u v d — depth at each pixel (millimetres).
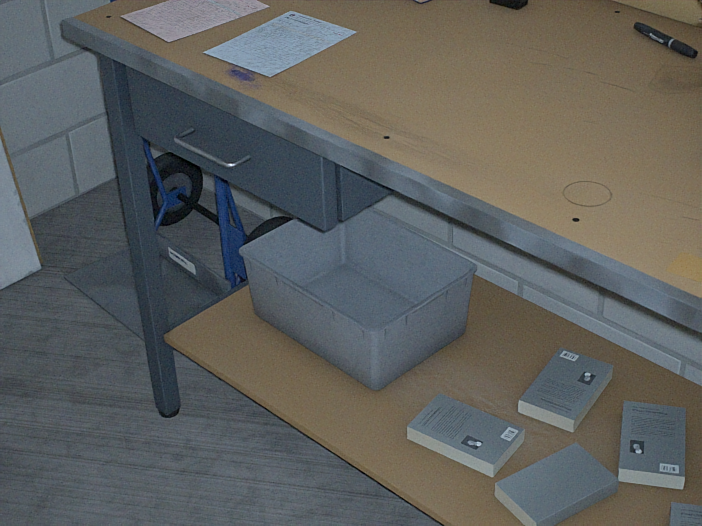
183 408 2662
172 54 2010
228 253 2885
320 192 1904
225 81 1924
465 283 2397
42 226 3274
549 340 2463
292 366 2422
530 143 1736
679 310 1433
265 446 2557
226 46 2026
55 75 3180
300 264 2610
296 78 1925
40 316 2949
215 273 2946
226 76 1938
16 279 3054
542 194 1625
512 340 2467
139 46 2039
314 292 2614
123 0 2199
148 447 2566
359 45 2016
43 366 2794
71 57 3197
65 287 3043
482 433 2206
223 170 2069
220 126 2019
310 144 1791
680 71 1904
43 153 3248
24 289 3042
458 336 2472
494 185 1647
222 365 2431
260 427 2605
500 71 1923
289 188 1958
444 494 2127
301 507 2413
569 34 2025
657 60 1937
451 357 2429
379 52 1992
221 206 2812
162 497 2447
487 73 1918
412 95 1866
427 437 2209
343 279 2649
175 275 3051
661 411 2239
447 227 2757
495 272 2708
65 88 3219
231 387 2714
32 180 3255
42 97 3177
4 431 2620
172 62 1984
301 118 1817
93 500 2446
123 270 3075
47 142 3245
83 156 3347
